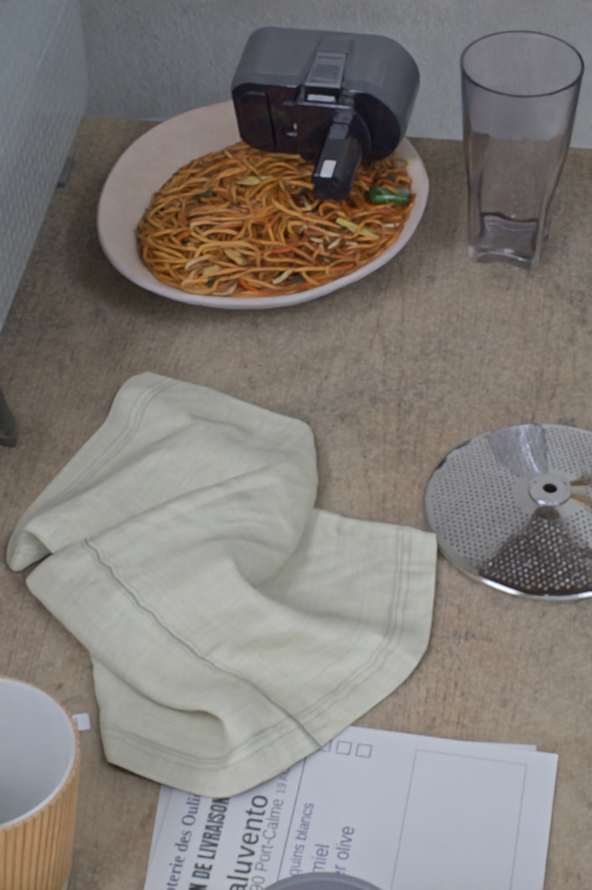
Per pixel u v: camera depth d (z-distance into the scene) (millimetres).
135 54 2237
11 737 1064
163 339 1420
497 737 1151
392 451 1331
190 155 1536
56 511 1244
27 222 1525
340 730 1152
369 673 1181
